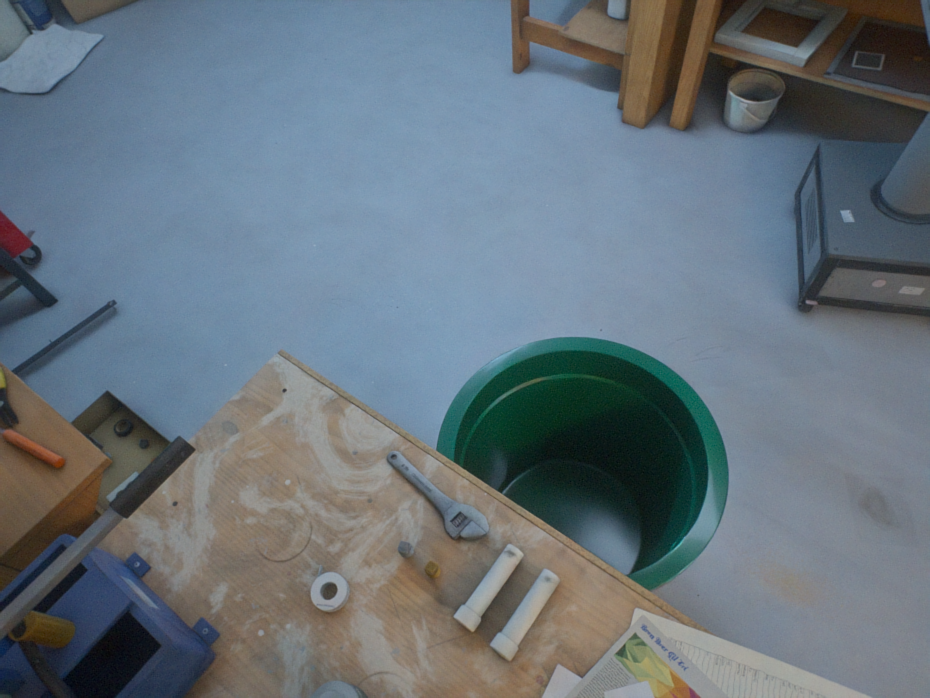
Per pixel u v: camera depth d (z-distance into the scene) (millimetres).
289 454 1031
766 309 2103
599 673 812
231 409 1088
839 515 1730
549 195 2487
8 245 2413
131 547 976
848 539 1695
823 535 1707
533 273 2290
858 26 2294
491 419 1564
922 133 1706
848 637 1575
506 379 1494
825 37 2266
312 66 3127
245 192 2690
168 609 899
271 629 889
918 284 1855
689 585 1677
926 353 1957
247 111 2990
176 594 930
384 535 943
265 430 1059
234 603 914
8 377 1130
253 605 909
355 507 971
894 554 1664
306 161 2753
